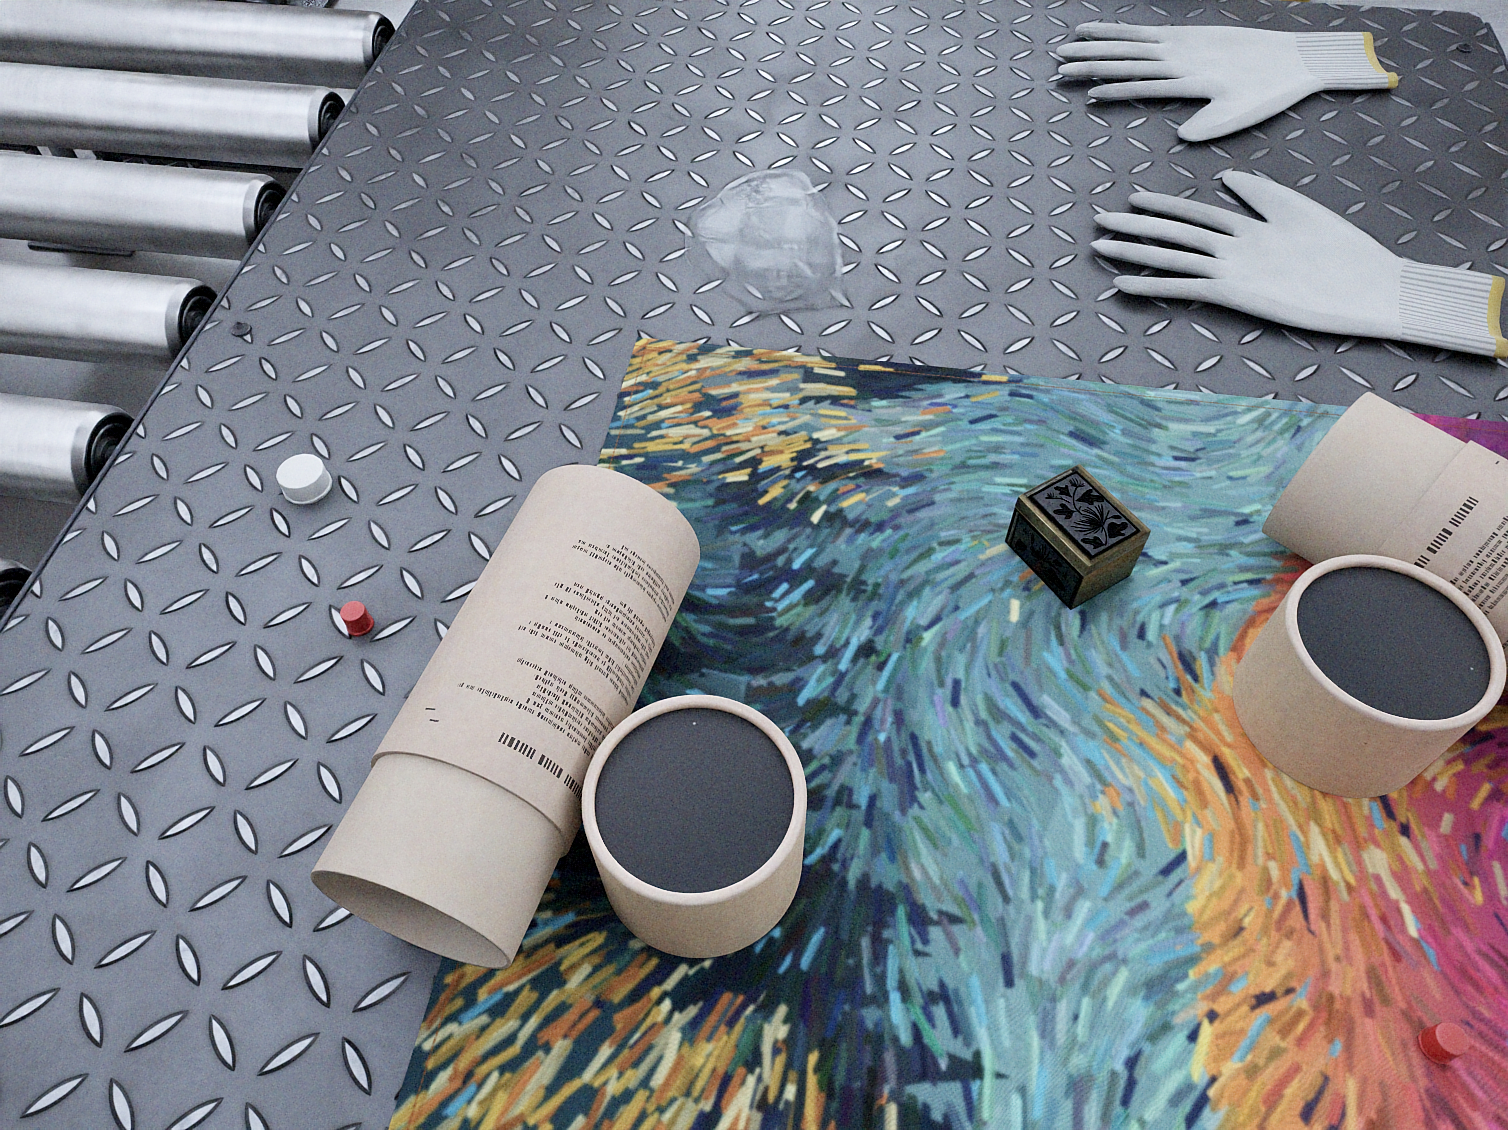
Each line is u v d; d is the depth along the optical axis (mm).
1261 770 470
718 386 614
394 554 548
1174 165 735
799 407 604
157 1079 404
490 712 398
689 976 422
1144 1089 396
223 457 589
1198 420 594
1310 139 750
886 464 578
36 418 606
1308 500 487
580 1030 411
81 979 426
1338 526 482
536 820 395
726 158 747
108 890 447
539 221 708
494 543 551
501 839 382
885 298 658
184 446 594
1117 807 461
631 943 430
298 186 746
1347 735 429
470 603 440
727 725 420
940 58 819
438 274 678
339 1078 403
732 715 423
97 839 460
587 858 451
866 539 548
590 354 633
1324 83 778
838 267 675
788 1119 392
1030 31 841
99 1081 404
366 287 671
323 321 653
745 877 384
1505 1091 394
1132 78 799
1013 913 435
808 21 855
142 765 480
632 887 379
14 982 425
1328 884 440
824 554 543
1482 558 448
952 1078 399
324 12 870
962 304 654
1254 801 462
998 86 795
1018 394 607
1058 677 499
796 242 690
